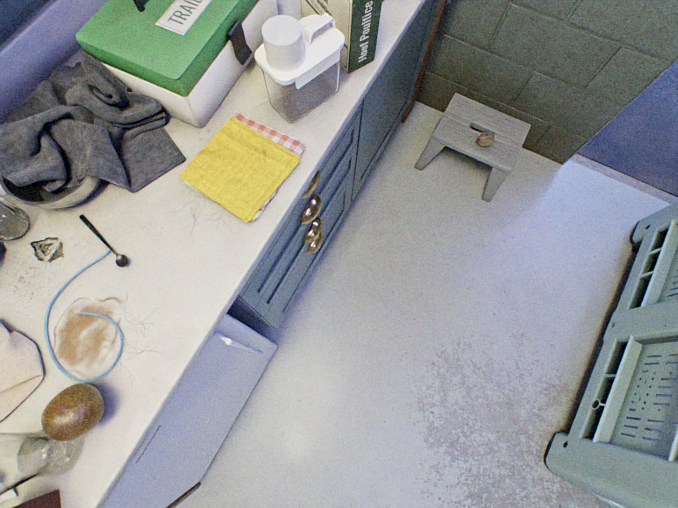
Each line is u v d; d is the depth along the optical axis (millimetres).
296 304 1537
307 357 1470
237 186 676
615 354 1321
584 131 1553
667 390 1071
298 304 1538
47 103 690
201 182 678
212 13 654
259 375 1369
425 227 1655
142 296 623
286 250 959
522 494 1328
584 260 1614
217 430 1153
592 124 1508
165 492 935
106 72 682
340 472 1344
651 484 910
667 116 1856
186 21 646
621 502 1011
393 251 1617
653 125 1838
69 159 688
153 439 681
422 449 1371
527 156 1778
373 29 711
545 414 1414
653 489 898
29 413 564
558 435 1334
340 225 1653
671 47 1158
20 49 694
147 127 712
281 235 859
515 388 1442
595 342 1502
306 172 703
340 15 684
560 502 1322
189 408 790
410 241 1632
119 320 610
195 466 1109
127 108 723
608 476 1039
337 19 700
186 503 1307
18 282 629
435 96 1784
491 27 1376
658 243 1459
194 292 627
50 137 661
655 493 888
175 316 613
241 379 1122
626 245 1638
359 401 1421
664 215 1476
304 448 1367
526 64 1431
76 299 620
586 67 1332
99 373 584
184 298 623
